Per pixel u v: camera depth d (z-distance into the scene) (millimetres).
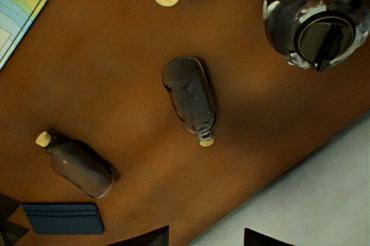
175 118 440
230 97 418
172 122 445
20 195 548
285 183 512
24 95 423
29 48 383
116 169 504
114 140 467
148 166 498
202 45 375
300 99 417
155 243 180
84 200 552
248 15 353
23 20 357
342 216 413
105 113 438
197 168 498
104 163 496
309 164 489
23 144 476
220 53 381
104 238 620
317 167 475
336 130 446
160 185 524
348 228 400
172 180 516
